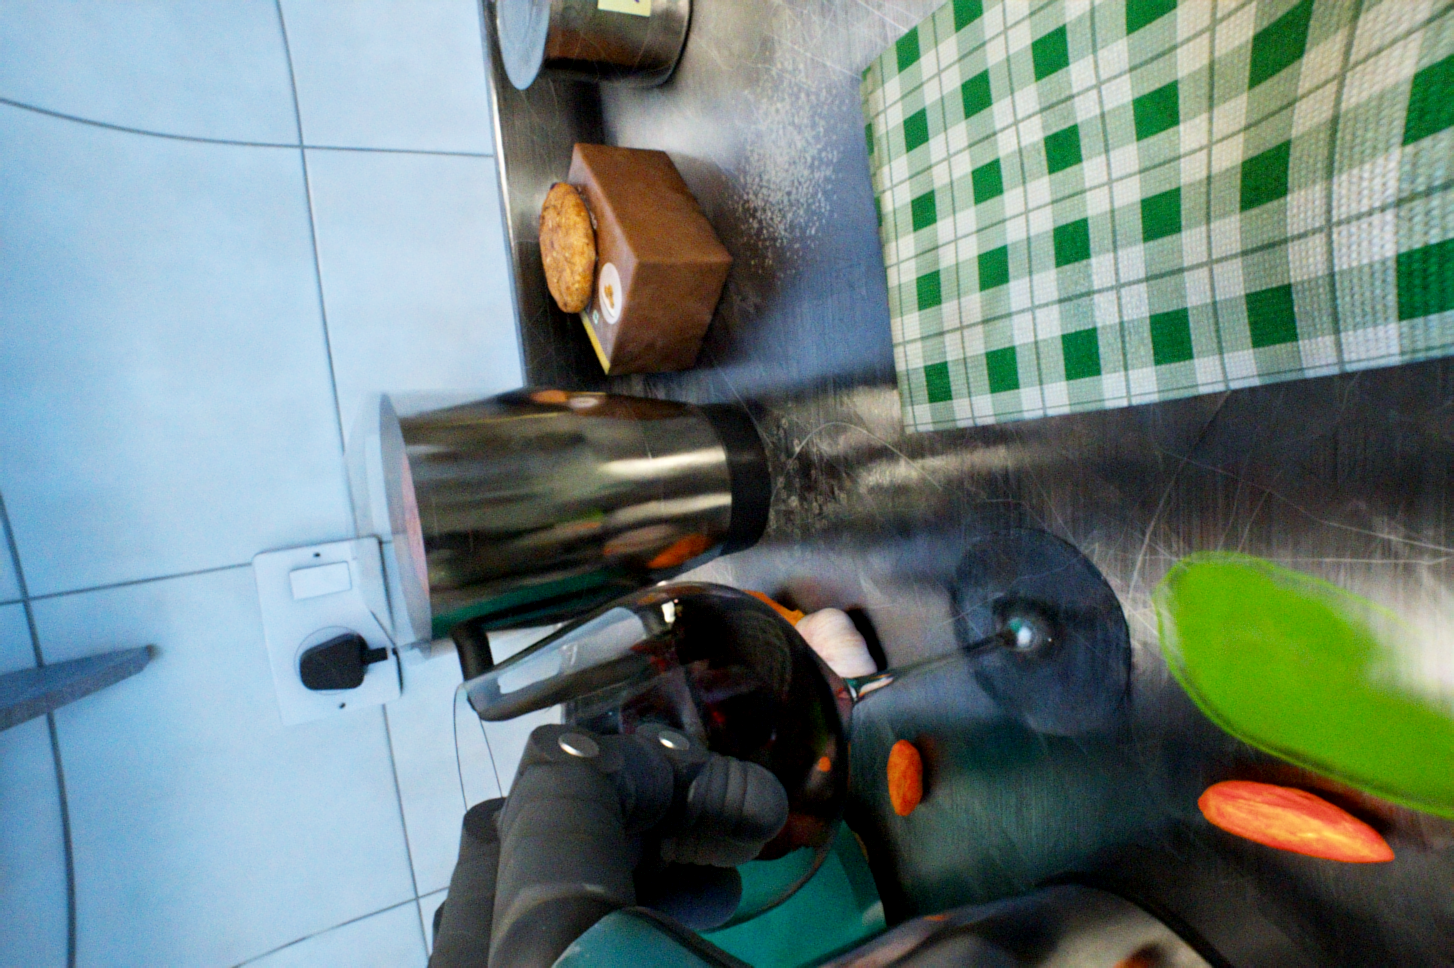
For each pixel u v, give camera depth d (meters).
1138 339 0.267
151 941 0.538
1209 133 0.234
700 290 0.507
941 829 0.403
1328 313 0.206
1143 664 0.289
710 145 0.505
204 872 0.548
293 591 0.545
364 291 0.576
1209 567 0.261
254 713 0.557
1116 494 0.289
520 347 0.617
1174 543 0.271
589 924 0.068
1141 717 0.292
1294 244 0.209
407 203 0.586
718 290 0.514
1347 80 0.198
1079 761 0.320
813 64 0.404
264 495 0.552
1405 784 0.226
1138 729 0.294
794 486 0.475
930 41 0.324
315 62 0.548
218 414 0.534
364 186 0.571
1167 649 0.279
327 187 0.558
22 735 0.497
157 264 0.511
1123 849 0.301
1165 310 0.255
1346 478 0.223
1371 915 0.241
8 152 0.480
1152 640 0.284
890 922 0.454
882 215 0.368
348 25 0.557
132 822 0.526
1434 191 0.187
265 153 0.537
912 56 0.334
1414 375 0.209
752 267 0.482
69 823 0.512
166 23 0.509
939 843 0.406
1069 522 0.309
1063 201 0.283
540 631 0.661
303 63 0.544
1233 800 0.250
